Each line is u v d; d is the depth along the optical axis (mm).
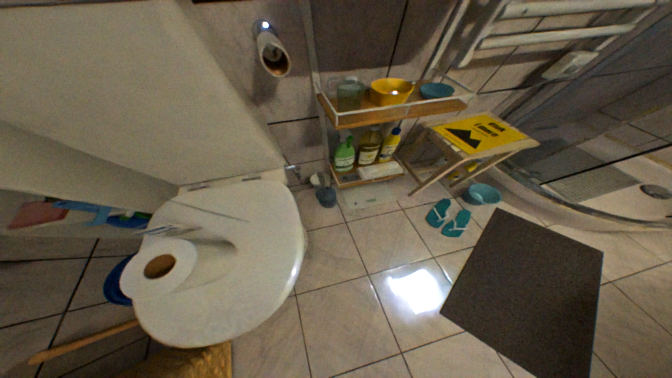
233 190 389
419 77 435
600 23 409
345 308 603
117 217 512
